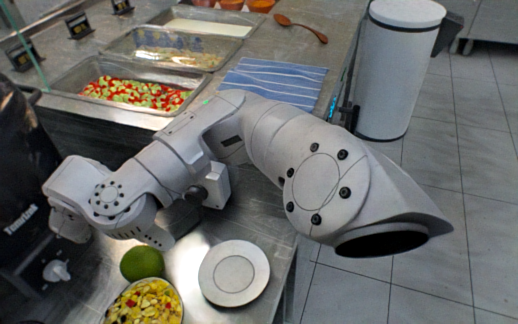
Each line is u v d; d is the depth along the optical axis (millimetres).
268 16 967
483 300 1280
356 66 2604
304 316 1245
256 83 687
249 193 631
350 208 188
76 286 555
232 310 524
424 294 1300
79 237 440
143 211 310
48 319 517
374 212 183
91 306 530
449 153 1877
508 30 2470
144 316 449
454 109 2181
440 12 1529
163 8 1013
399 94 1730
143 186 307
